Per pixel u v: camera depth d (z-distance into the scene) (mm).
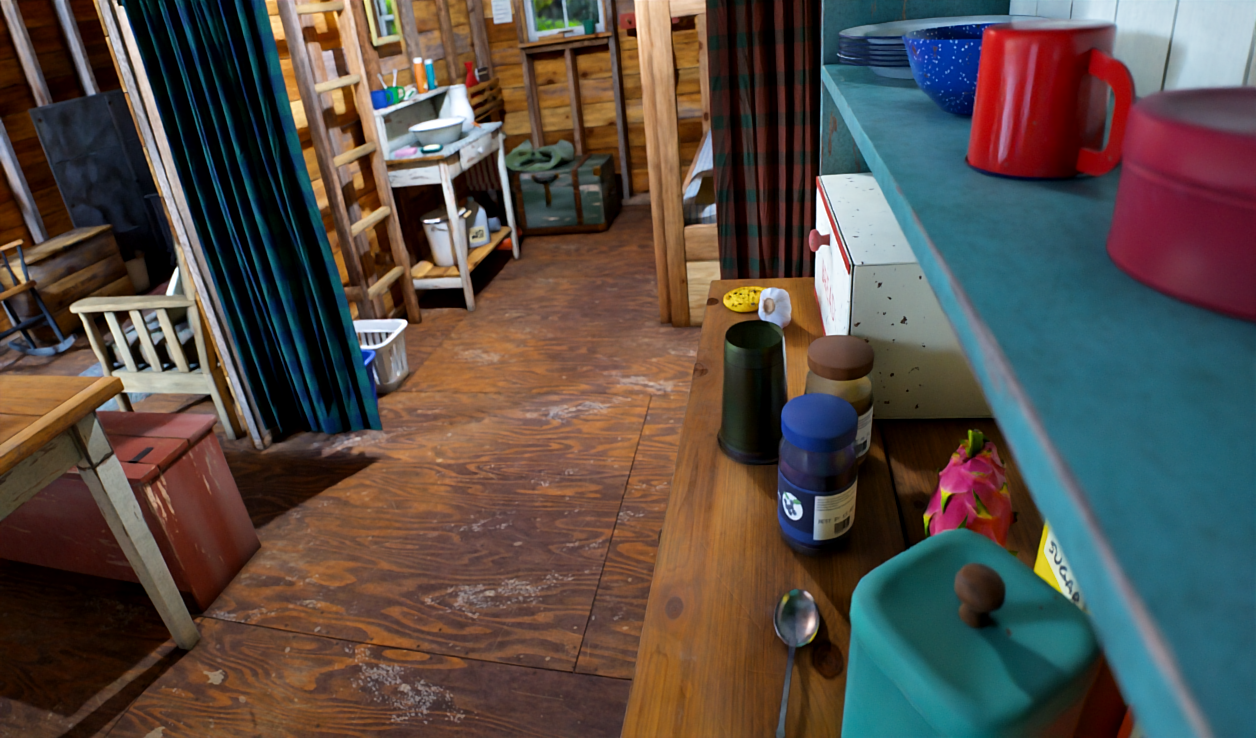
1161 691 124
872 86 763
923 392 751
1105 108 380
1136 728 342
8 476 1313
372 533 2109
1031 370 219
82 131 4572
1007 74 387
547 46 4603
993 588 337
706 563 626
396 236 3341
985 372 243
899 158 473
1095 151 372
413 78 3826
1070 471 175
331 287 2237
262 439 2615
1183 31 500
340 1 2865
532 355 3050
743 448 743
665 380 2704
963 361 726
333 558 2027
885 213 830
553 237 4537
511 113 5021
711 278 2968
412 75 3820
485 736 1457
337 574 1963
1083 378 211
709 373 928
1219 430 179
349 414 2447
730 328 747
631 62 4667
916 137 523
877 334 733
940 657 337
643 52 2656
